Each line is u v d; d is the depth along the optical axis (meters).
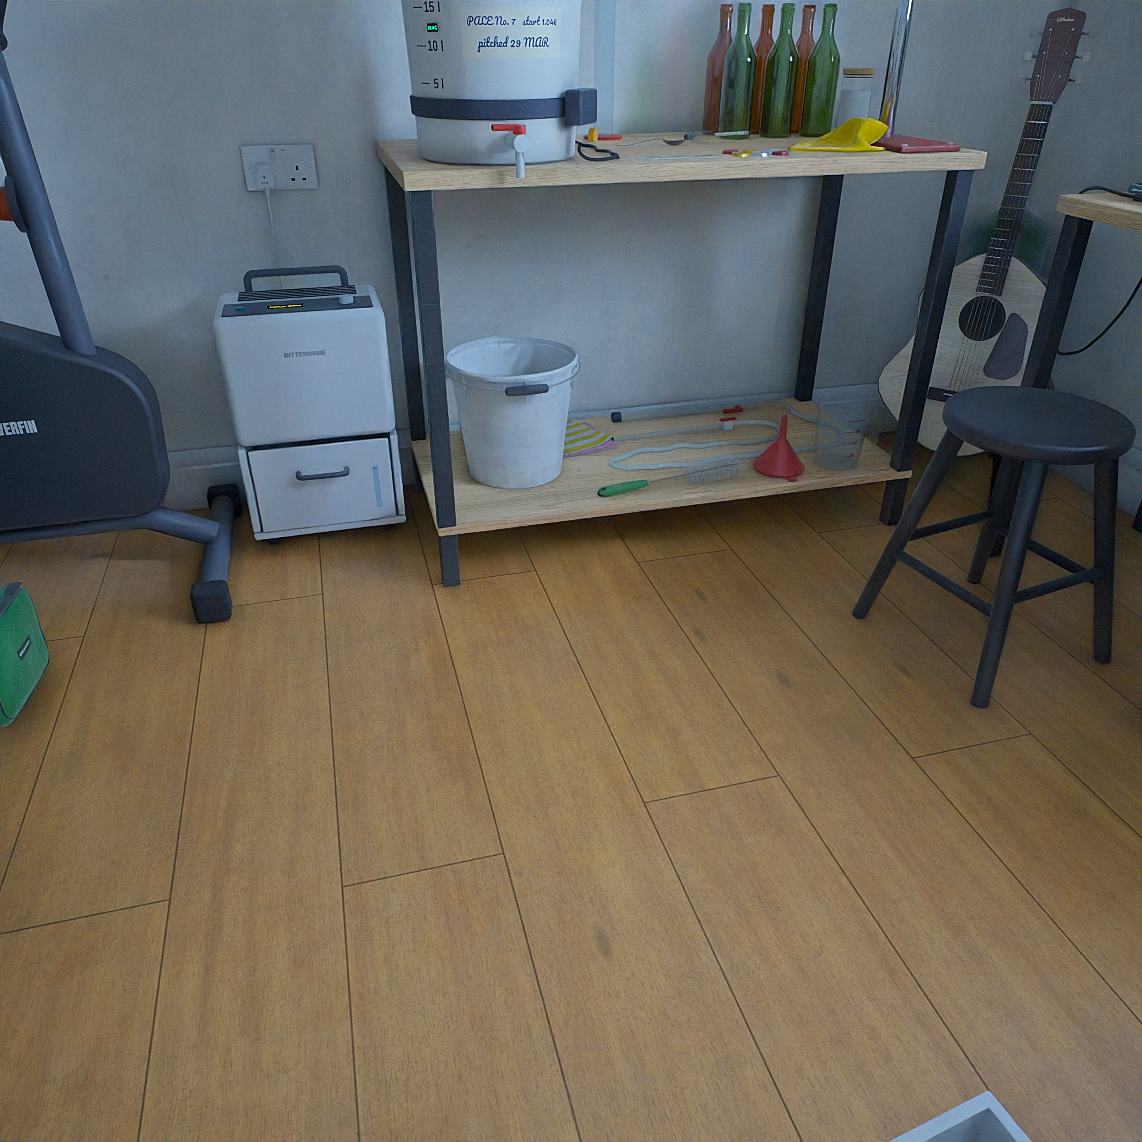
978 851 1.278
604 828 1.314
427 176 1.475
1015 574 1.471
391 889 1.220
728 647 1.702
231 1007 1.073
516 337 2.042
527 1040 1.038
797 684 1.605
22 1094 0.984
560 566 1.959
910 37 2.107
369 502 2.005
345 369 1.848
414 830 1.311
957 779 1.401
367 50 1.836
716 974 1.111
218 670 1.639
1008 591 1.481
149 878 1.236
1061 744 1.470
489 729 1.501
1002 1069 1.009
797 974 1.111
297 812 1.341
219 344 1.764
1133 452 2.152
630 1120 0.961
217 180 1.880
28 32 1.681
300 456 1.912
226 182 1.886
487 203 2.042
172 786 1.387
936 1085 0.994
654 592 1.869
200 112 1.813
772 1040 1.038
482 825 1.319
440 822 1.324
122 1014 1.065
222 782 1.394
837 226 2.290
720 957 1.131
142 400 1.722
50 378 1.658
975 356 2.170
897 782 1.396
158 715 1.531
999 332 2.132
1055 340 1.749
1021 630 1.751
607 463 2.086
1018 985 1.098
